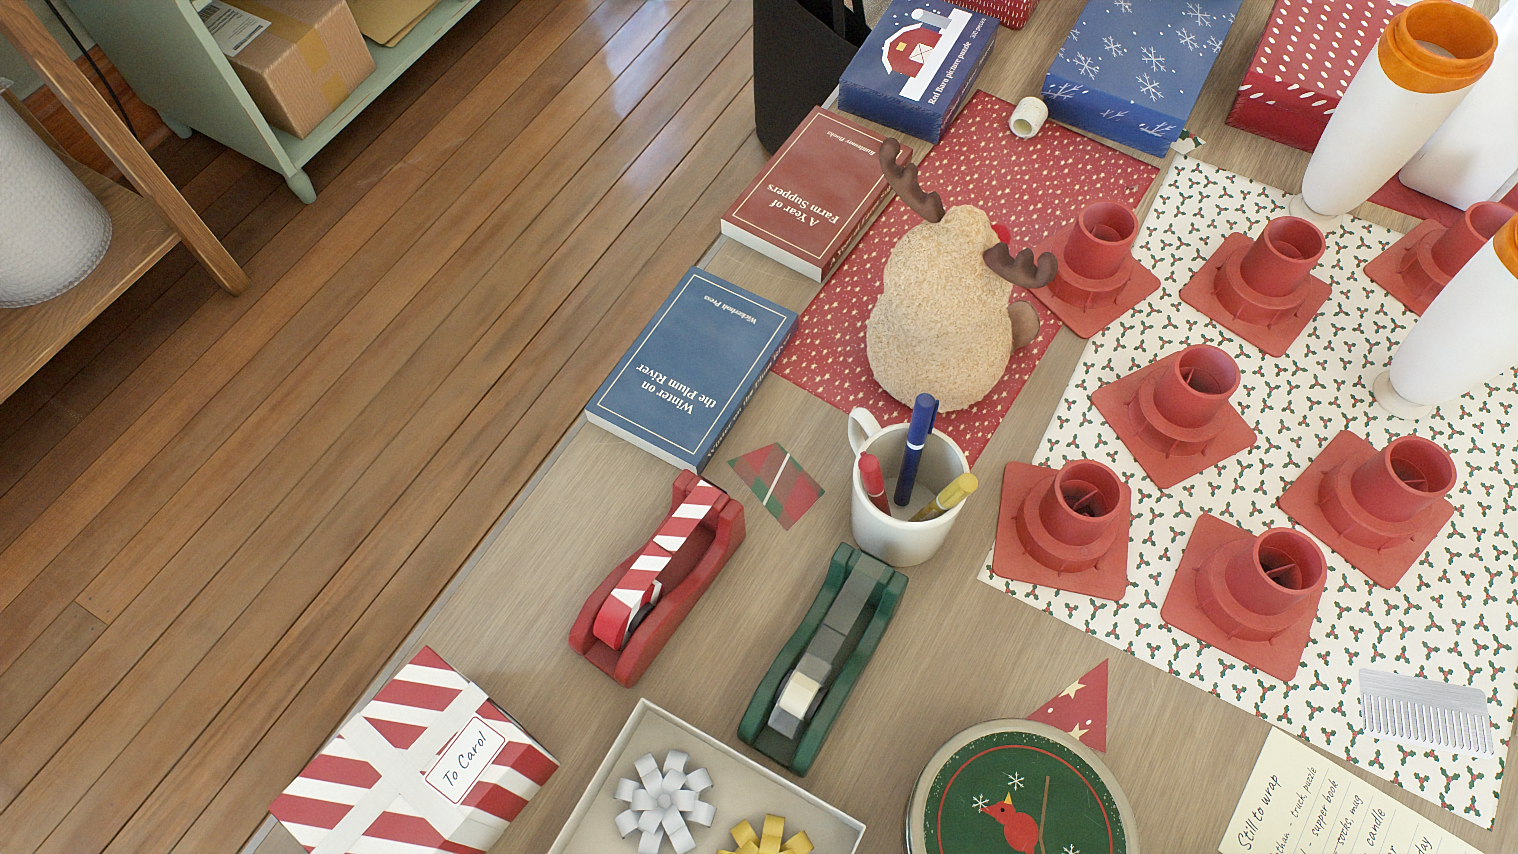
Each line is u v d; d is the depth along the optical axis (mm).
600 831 661
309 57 1755
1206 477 782
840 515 771
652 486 785
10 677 1464
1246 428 799
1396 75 736
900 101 929
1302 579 690
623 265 1812
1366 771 675
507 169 1927
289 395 1689
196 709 1438
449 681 623
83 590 1530
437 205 1886
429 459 1628
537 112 1999
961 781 615
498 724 610
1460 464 784
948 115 942
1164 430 769
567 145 1955
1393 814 661
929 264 676
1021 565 746
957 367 743
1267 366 830
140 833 1359
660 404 795
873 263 887
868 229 905
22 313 1561
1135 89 910
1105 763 680
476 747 603
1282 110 920
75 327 1552
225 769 1398
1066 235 862
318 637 1487
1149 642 720
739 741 690
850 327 854
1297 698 699
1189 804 667
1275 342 837
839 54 1524
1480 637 718
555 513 775
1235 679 706
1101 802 608
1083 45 939
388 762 599
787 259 877
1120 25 951
